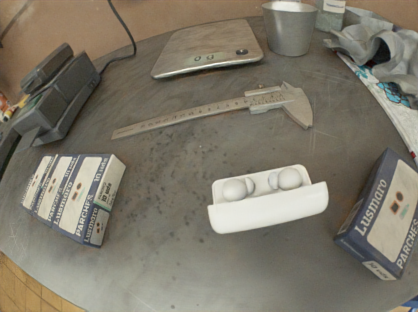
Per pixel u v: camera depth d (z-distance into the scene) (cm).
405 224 7.5
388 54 17.6
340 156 14.0
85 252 12.5
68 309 67.7
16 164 24.2
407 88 14.4
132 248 12.5
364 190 11.1
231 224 8.0
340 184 12.6
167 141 18.3
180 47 28.4
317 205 7.7
